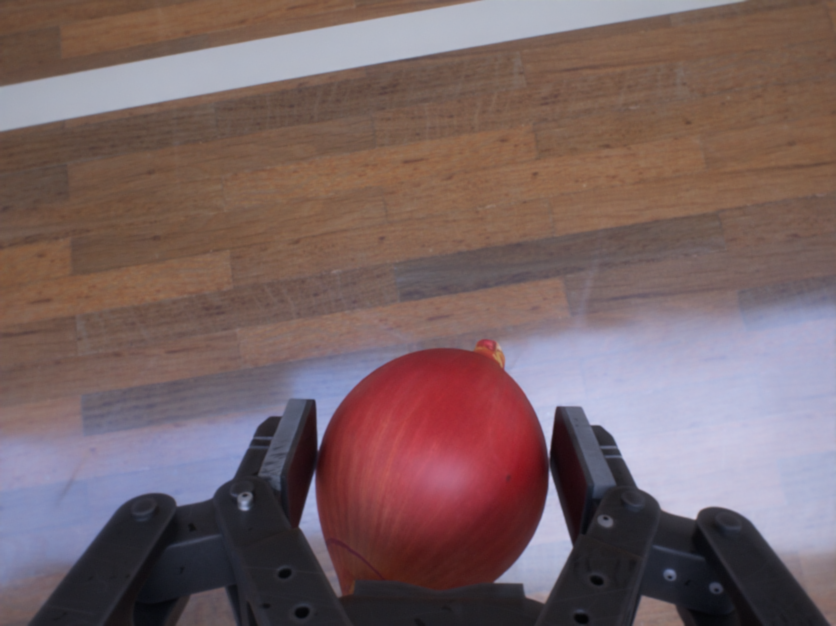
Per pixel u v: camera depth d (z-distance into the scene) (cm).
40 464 33.6
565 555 31.8
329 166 35.6
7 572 32.8
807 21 35.8
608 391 33.0
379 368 18.2
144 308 34.7
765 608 10.5
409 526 14.9
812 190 34.2
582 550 11.0
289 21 37.2
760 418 32.4
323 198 35.3
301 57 36.7
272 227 35.2
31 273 35.3
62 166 36.3
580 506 14.2
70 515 33.1
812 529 31.5
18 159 36.5
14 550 32.9
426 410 15.7
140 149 36.2
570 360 33.3
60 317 34.8
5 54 37.6
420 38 36.6
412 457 15.1
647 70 35.7
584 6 36.5
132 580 10.6
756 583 11.0
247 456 14.8
